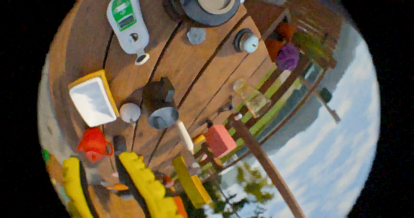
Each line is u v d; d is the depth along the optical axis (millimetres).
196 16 105
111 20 70
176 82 273
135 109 226
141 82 214
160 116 255
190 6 89
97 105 149
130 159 68
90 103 133
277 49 596
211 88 369
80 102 101
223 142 418
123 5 64
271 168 773
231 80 392
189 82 298
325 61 500
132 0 67
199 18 109
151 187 54
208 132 471
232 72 367
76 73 81
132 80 196
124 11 74
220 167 1263
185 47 211
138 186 50
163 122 246
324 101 840
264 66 433
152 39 158
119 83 178
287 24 512
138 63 138
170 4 88
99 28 70
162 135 439
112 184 547
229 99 488
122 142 273
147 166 609
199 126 539
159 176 756
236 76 389
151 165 616
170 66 228
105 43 101
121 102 213
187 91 337
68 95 82
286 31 543
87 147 140
